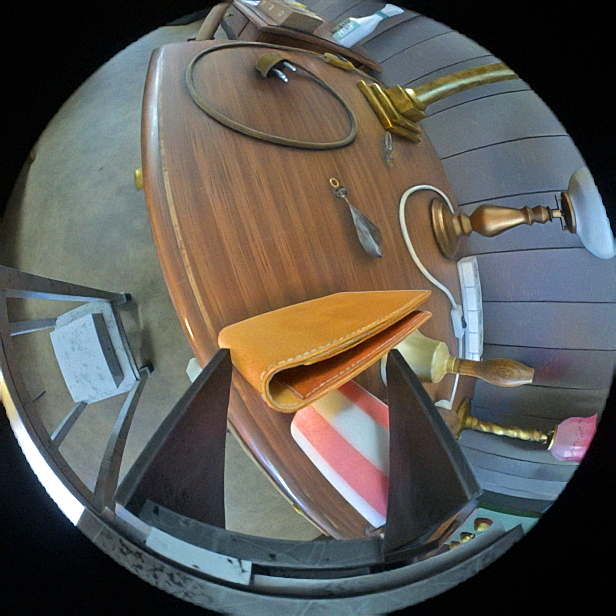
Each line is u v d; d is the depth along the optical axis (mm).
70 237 479
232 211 135
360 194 201
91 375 367
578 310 212
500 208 204
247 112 133
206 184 124
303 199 165
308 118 167
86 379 354
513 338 447
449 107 312
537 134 134
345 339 76
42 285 125
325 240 177
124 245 649
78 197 468
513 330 443
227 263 135
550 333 319
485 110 228
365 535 250
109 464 158
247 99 131
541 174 200
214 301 131
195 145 115
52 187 336
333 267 181
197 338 131
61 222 431
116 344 490
